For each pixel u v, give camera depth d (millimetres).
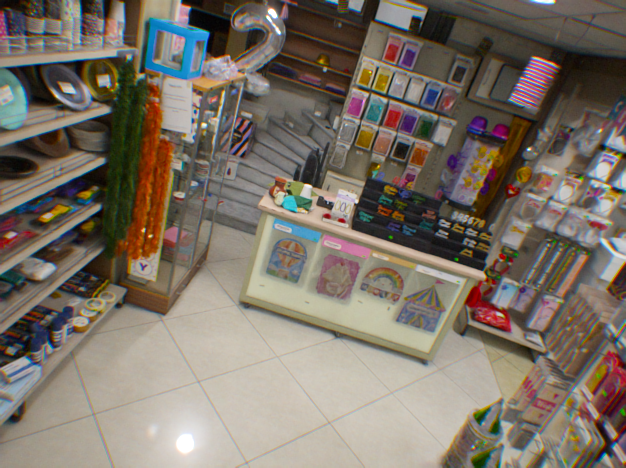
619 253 3556
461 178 3880
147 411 2444
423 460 2692
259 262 3325
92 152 2420
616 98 2930
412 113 3966
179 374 2733
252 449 2426
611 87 3027
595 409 1589
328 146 4207
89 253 2612
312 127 5048
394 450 2696
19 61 1576
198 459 2285
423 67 3910
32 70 1955
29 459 2043
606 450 1651
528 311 4205
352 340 3527
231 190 4796
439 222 3205
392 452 2679
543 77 2235
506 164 4179
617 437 1517
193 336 3056
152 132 2494
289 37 4995
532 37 3587
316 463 2464
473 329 4205
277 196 3136
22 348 2319
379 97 3941
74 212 2305
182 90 2492
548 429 2008
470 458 2404
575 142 3359
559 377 2042
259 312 3498
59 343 2398
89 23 1988
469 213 4482
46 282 2252
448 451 2670
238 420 2564
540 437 1877
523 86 2281
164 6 2533
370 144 4122
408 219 3199
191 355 2898
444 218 3232
